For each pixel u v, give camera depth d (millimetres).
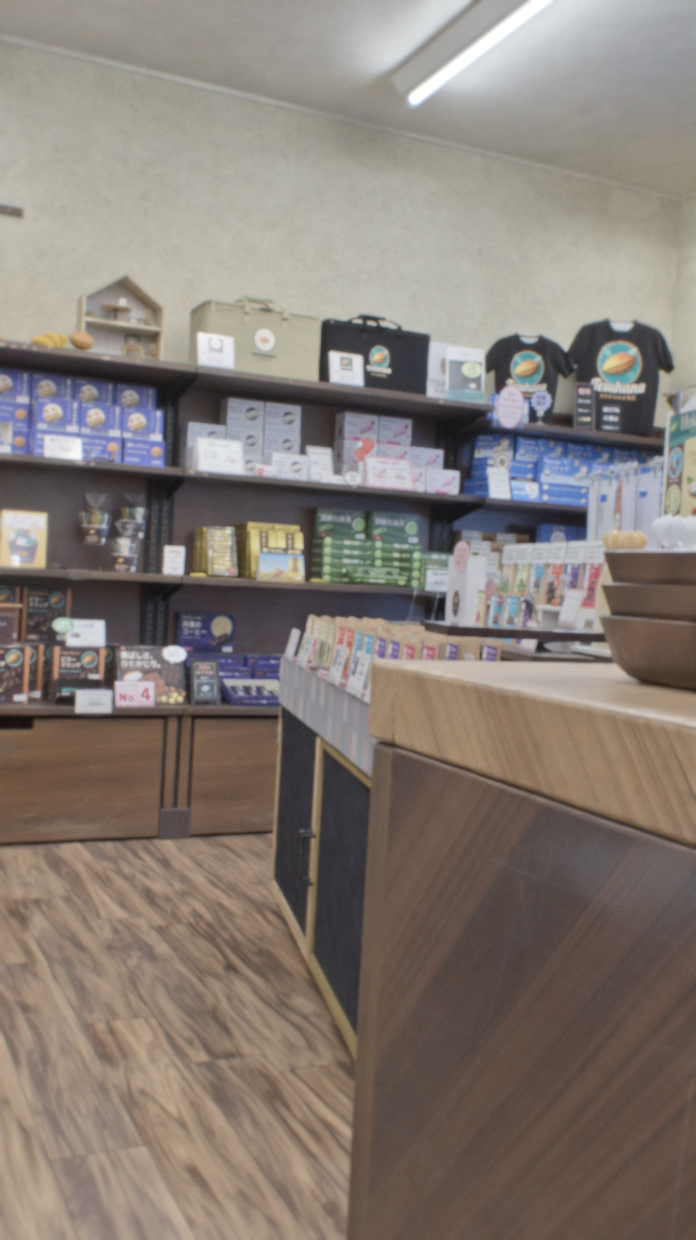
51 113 4074
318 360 4259
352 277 4590
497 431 4650
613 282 5116
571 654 2365
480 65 4020
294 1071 2160
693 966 268
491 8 3565
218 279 4361
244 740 4063
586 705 310
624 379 4939
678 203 5242
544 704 327
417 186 4688
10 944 2787
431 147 4705
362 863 2156
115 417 3973
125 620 4262
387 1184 404
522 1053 331
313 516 4553
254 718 4495
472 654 2333
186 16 3781
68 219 4118
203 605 4384
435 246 4737
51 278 4104
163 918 3061
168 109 4247
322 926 2507
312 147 4490
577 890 310
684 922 272
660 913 279
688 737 273
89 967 2658
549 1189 317
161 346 3944
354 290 4596
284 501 4499
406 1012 396
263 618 4489
